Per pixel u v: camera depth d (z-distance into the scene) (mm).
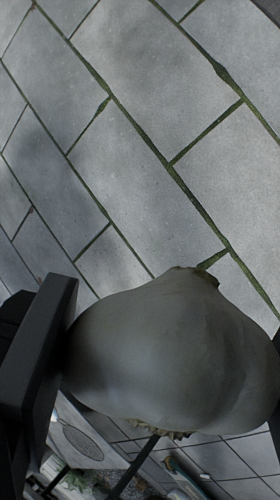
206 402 51
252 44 705
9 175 1242
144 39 801
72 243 1224
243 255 955
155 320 54
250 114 786
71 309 66
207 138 858
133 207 1042
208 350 52
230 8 679
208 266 1014
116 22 805
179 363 50
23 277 1467
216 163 877
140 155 958
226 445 1346
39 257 1348
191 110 842
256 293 986
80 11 825
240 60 734
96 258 1200
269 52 698
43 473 2975
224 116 813
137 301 62
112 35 828
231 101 790
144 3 750
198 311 57
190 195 943
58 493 3158
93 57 882
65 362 58
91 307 63
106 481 2166
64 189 1136
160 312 56
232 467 1406
